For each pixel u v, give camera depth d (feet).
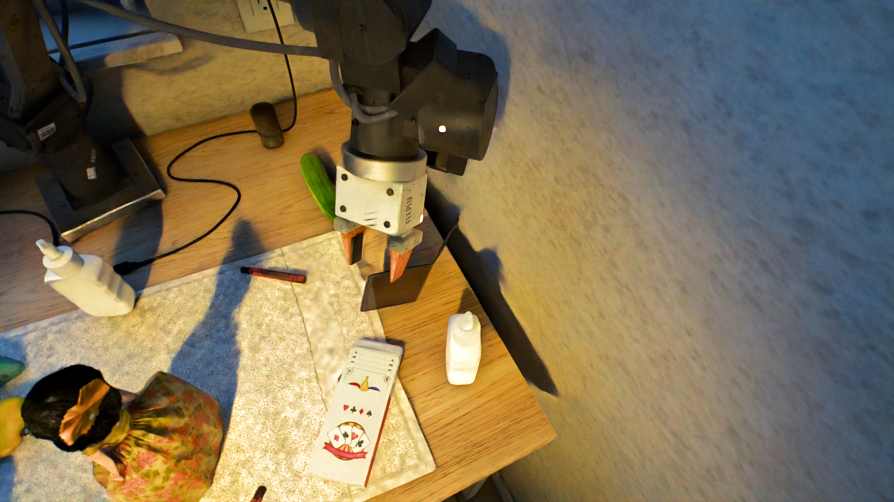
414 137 1.164
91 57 1.917
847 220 0.697
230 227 2.071
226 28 2.149
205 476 1.453
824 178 0.706
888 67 0.590
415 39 2.019
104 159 2.010
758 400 0.977
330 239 2.038
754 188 0.816
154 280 1.912
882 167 0.633
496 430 1.634
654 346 1.238
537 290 1.784
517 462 2.974
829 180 0.700
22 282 1.886
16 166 2.209
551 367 1.924
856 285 0.718
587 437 1.842
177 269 1.944
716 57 0.795
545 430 1.640
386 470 1.539
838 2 0.613
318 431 1.599
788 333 0.856
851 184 0.675
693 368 1.127
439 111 1.091
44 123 1.730
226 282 1.903
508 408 1.678
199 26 2.093
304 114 2.492
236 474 1.517
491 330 1.843
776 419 0.951
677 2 0.825
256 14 2.139
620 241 1.212
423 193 1.323
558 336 1.758
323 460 1.489
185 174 2.231
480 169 1.874
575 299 1.538
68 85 1.633
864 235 0.683
